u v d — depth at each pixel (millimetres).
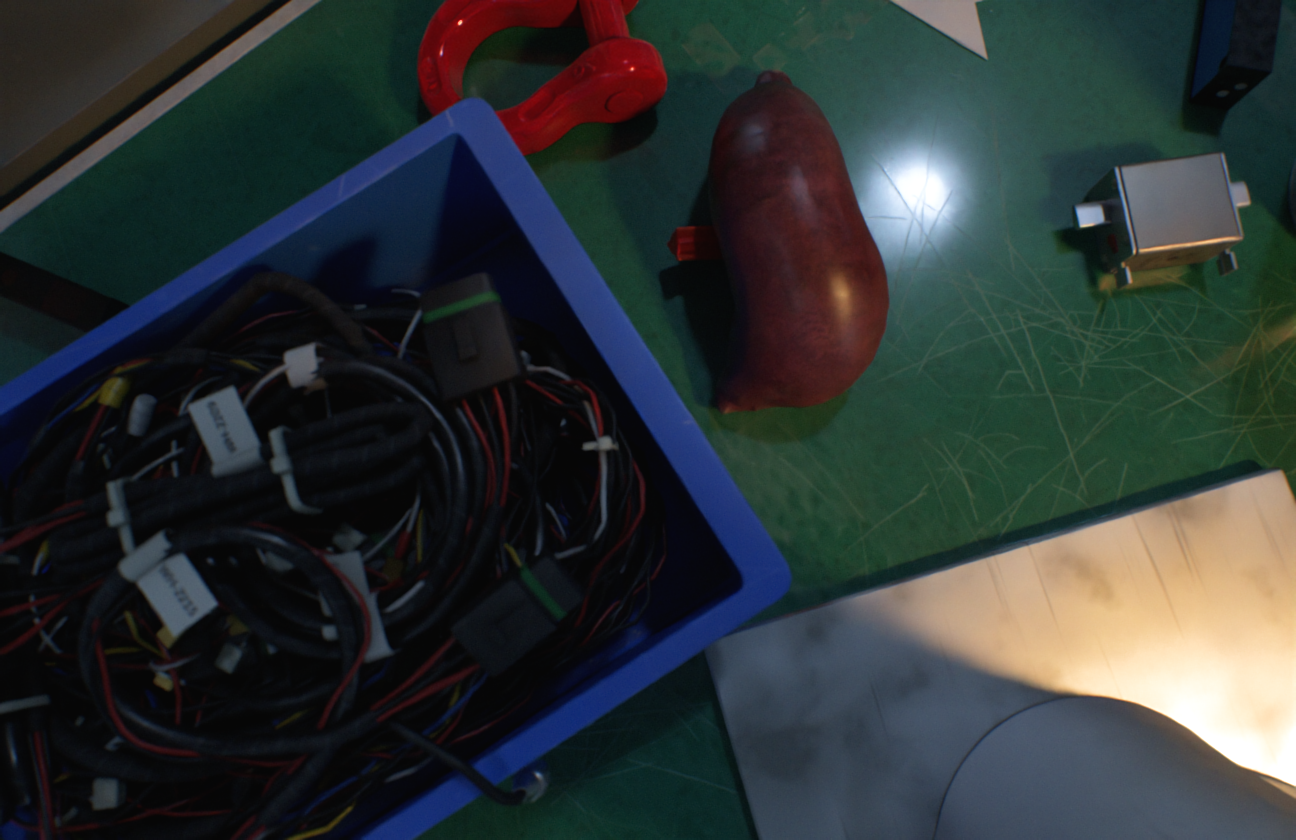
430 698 285
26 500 306
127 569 250
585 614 307
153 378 320
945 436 393
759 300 349
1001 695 363
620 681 283
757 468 396
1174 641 362
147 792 285
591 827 376
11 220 440
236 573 280
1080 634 365
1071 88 415
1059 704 357
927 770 360
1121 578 368
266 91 443
